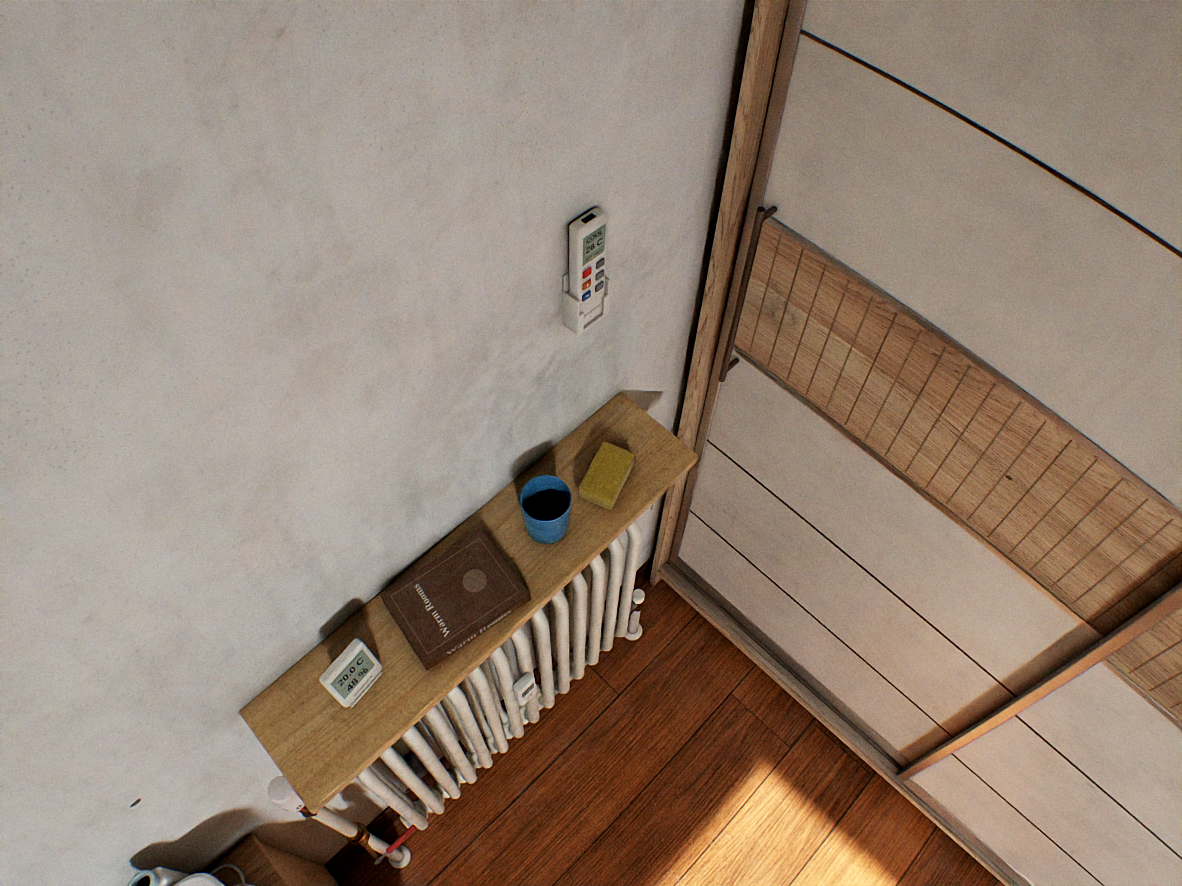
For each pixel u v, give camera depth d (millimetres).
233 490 724
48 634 632
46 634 630
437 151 665
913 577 1314
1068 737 1182
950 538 1186
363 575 1007
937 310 960
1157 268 707
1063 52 657
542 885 1674
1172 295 710
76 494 577
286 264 615
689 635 2020
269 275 608
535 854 1711
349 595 1010
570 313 976
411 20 557
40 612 611
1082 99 670
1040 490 994
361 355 754
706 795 1797
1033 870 1505
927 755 1571
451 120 654
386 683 995
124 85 425
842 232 1002
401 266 721
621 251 1007
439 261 757
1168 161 640
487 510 1142
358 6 516
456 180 705
